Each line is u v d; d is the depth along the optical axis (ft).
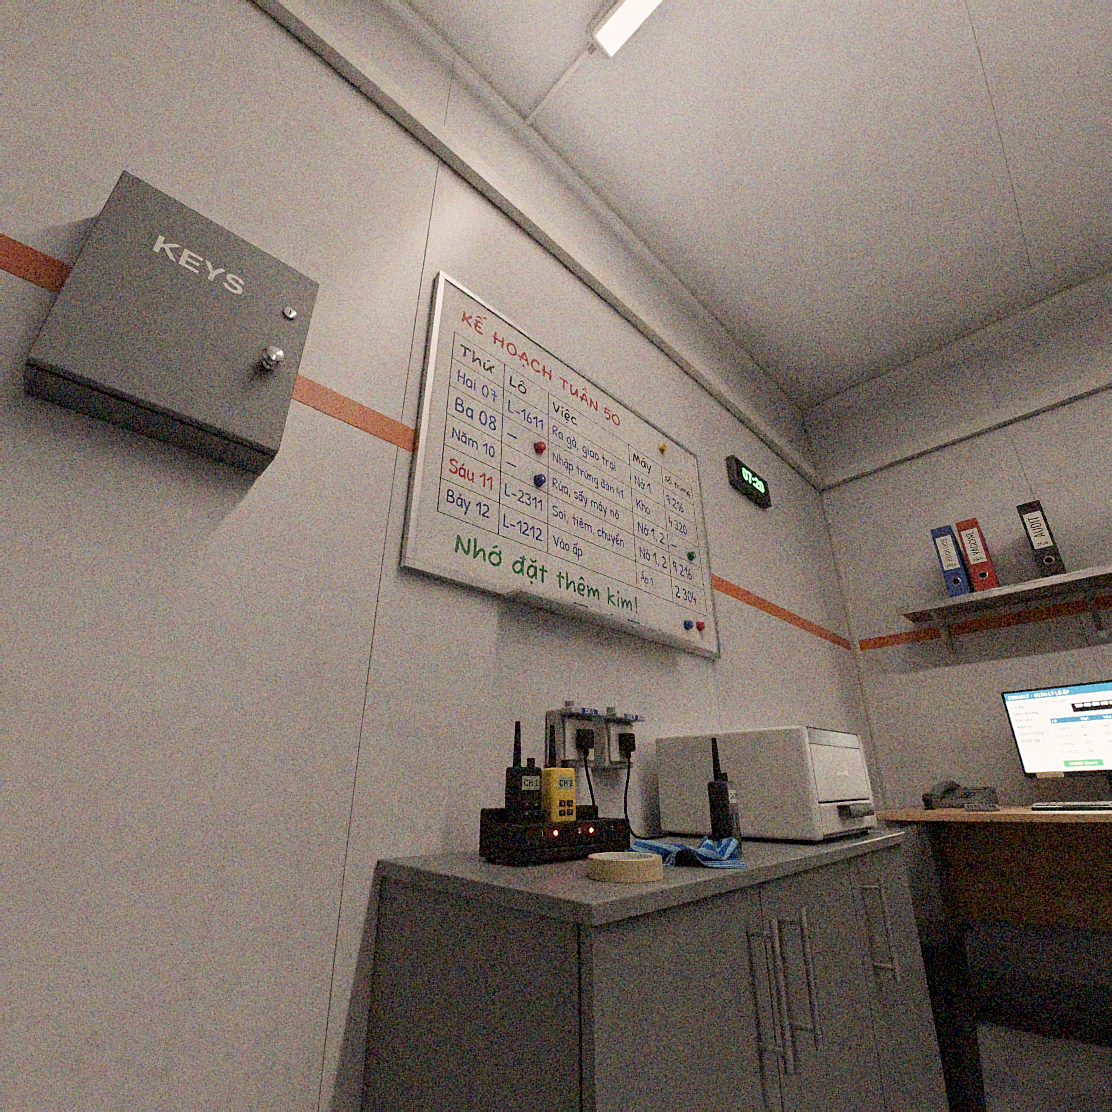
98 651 2.157
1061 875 6.118
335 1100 2.274
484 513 3.826
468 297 4.369
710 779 3.827
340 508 3.113
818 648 7.878
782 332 9.005
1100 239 7.257
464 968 2.096
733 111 5.967
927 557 8.559
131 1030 1.898
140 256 2.406
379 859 2.692
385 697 2.986
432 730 3.132
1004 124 5.979
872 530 9.293
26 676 1.979
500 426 4.204
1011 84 5.605
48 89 2.571
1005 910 6.390
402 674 3.098
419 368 3.853
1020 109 5.826
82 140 2.630
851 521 9.599
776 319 8.750
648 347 6.641
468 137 5.148
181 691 2.324
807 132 6.151
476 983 2.028
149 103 2.939
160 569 2.395
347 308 3.546
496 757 3.392
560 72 5.637
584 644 4.273
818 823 3.268
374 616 3.078
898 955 3.418
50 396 2.219
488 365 4.307
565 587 4.214
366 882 2.638
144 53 2.994
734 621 6.206
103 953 1.910
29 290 2.310
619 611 4.617
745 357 9.309
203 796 2.272
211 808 2.280
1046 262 7.635
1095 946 6.073
